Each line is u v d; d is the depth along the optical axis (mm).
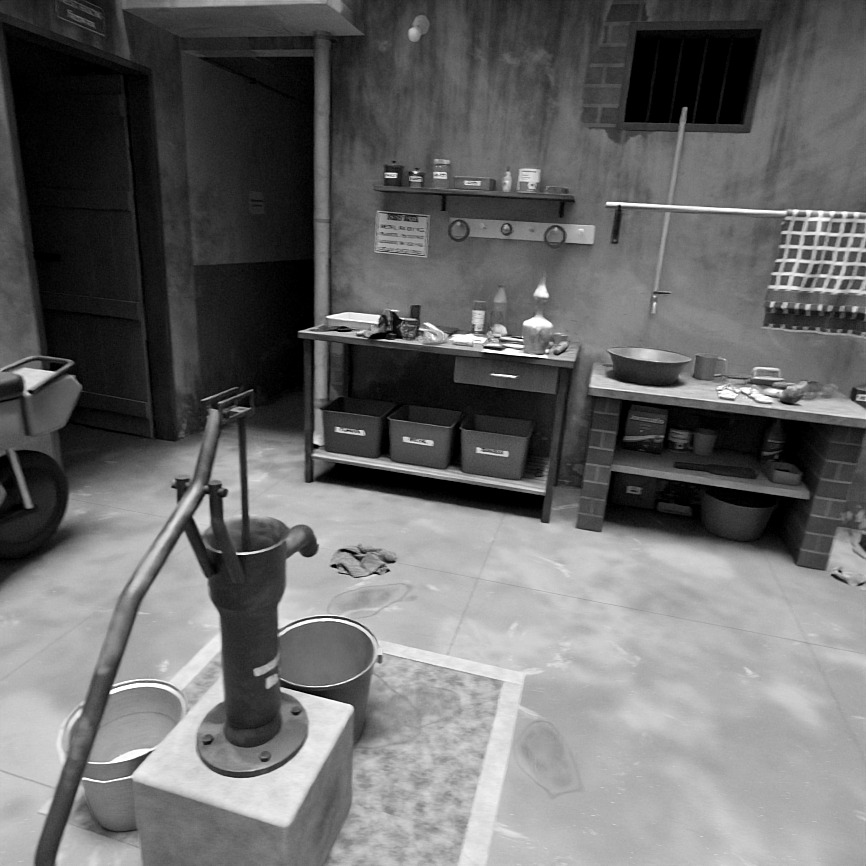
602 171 3045
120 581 2349
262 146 4311
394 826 1452
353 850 1390
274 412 4550
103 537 2658
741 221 2949
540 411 3470
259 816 1135
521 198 3114
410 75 3150
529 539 2879
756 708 1904
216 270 3999
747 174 2889
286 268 4864
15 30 2548
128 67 3077
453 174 3232
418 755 1653
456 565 2614
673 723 1823
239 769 1204
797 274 2661
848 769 1699
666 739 1762
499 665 2022
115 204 3436
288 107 4568
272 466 3545
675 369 2818
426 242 3364
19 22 2507
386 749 1665
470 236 3283
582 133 3020
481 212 3249
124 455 3568
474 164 3191
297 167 4814
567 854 1414
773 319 2780
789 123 2791
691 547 2901
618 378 2957
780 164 2844
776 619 2374
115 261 3560
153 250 3489
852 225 2574
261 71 4177
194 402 3966
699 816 1530
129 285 3574
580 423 3430
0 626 2056
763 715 1877
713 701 1922
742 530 2960
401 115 3216
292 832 1144
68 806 800
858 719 1885
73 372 3905
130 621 865
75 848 1358
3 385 2098
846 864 1432
